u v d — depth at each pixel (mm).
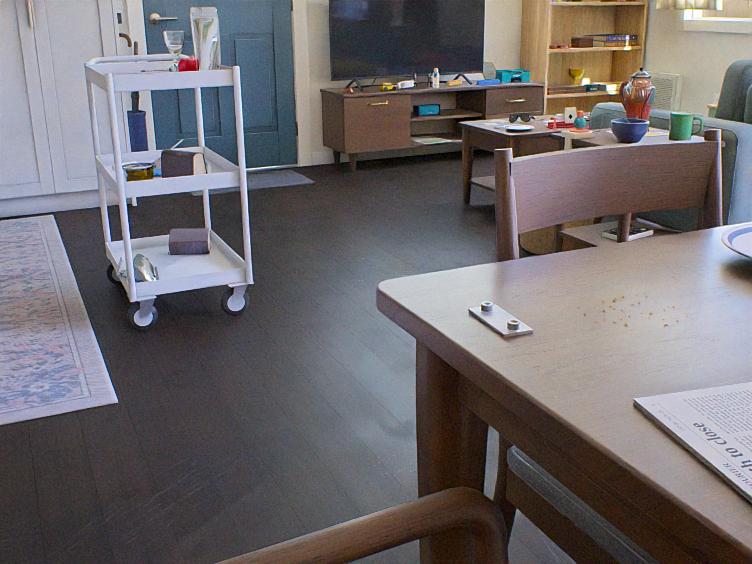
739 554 462
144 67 3046
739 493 510
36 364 2516
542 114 5791
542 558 1621
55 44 4099
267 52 5194
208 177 2708
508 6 5795
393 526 644
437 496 676
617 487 556
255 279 3277
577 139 3030
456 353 739
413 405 2244
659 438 576
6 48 4013
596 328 769
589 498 687
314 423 2155
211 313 2926
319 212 4297
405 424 2144
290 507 1798
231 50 5104
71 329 2784
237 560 593
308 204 4468
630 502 564
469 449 908
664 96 5828
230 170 2905
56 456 2010
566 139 3066
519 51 5939
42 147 4210
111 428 2141
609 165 1179
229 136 5247
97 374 2443
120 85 2509
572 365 693
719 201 1233
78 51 4153
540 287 880
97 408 2248
